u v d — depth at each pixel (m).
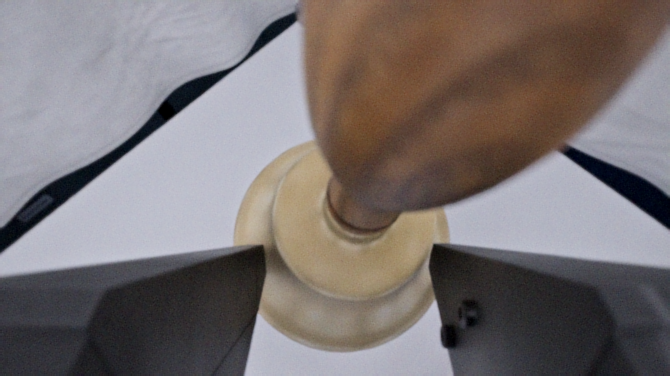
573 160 1.364
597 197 0.386
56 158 0.413
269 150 0.430
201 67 0.464
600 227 0.375
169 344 0.063
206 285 0.080
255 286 0.123
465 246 0.115
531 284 0.061
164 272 0.062
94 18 0.348
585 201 0.385
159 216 0.410
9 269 0.399
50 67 0.340
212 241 0.396
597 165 1.351
